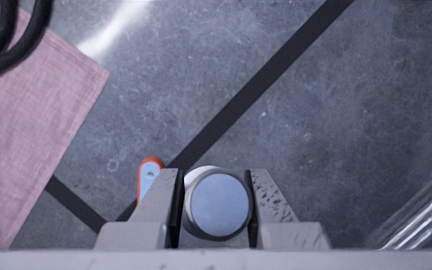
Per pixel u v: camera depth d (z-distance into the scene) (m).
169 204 0.087
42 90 0.295
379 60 0.295
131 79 0.295
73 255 0.054
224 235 0.079
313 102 0.303
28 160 0.309
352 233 0.336
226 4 0.282
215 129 0.307
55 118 0.301
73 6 0.280
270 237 0.072
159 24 0.284
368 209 0.330
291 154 0.315
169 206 0.086
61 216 0.325
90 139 0.307
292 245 0.070
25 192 0.317
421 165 0.320
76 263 0.052
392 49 0.293
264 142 0.311
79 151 0.310
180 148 0.311
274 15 0.285
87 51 0.288
